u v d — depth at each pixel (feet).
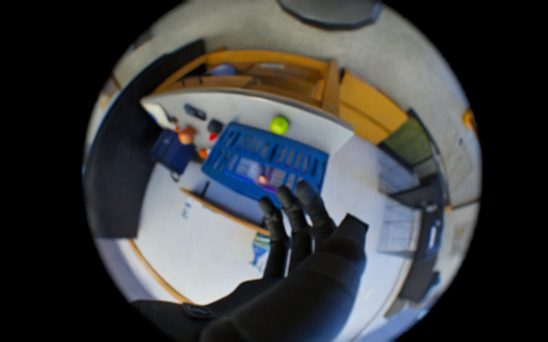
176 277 1.376
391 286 1.620
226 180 0.801
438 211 0.819
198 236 1.970
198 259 1.774
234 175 0.901
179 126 1.388
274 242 0.375
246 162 0.980
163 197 2.068
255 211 2.325
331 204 2.528
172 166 1.569
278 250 0.331
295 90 1.600
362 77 1.714
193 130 1.332
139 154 1.395
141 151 1.445
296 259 0.267
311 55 1.763
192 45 1.067
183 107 0.871
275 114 0.755
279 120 0.710
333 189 2.645
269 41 1.565
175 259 1.601
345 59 1.522
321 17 0.479
